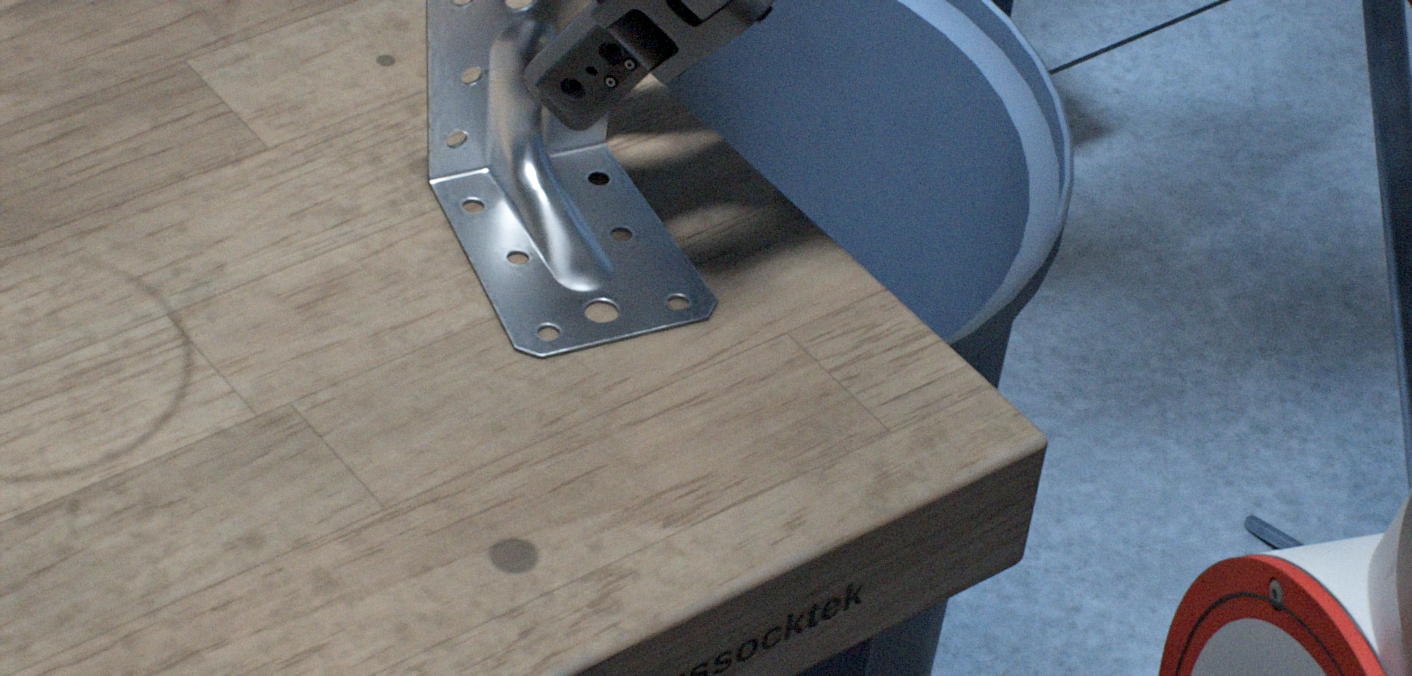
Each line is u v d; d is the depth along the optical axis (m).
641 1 0.826
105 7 0.956
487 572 0.814
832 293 0.897
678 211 0.916
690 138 0.938
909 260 1.681
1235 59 2.495
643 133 0.938
